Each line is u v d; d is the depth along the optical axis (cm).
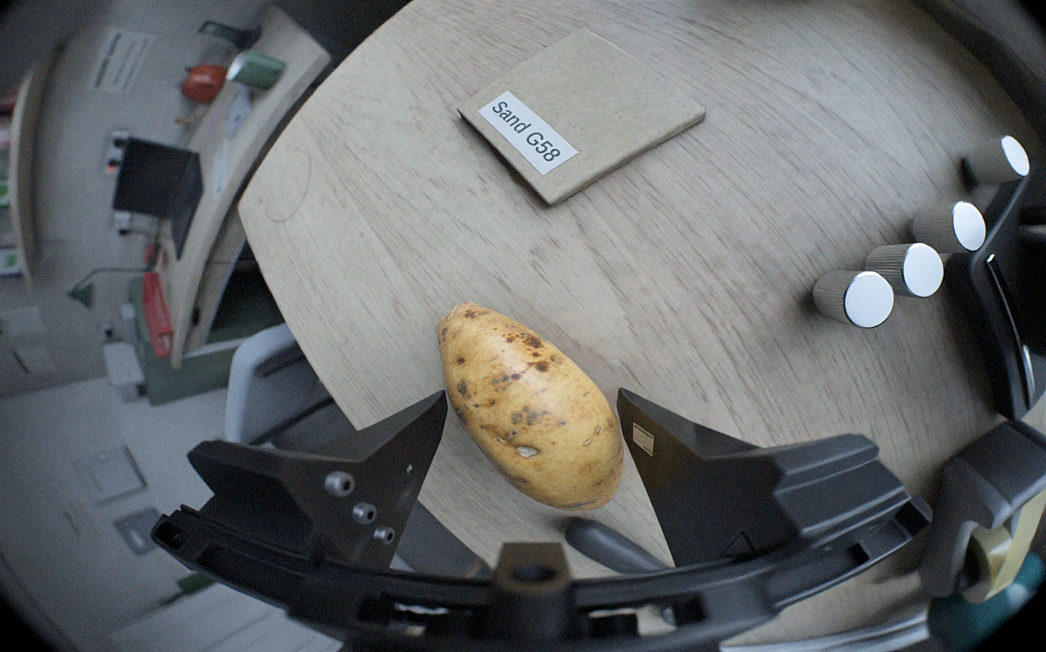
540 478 9.3
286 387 47.6
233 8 40.7
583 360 13.5
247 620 70.6
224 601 72.0
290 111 49.9
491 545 17.7
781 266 9.9
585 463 9.3
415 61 14.5
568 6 10.7
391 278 16.9
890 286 6.1
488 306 14.9
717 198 10.5
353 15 68.4
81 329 95.2
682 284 11.5
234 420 40.4
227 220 66.1
